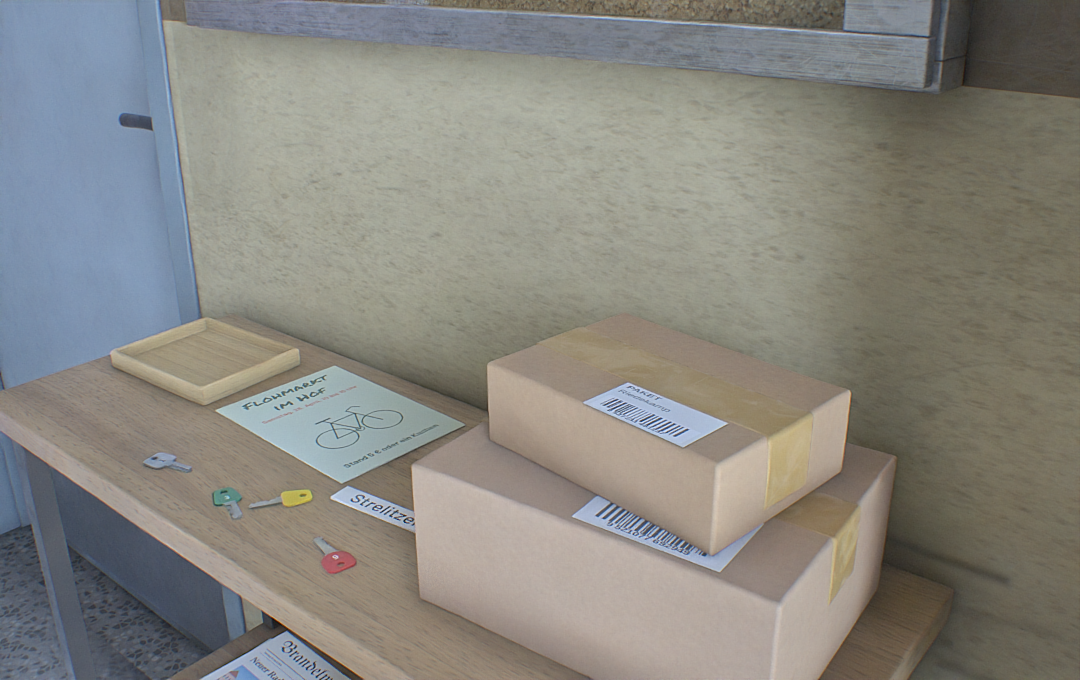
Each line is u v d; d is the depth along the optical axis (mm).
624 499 611
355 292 1103
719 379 648
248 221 1200
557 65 833
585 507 619
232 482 868
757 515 588
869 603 702
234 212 1215
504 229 927
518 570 641
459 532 665
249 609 1503
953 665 751
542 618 642
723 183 763
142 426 969
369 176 1031
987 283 654
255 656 1250
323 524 806
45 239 1861
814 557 567
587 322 894
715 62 668
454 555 676
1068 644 686
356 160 1037
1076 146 594
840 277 722
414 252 1019
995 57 609
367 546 776
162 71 1220
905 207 675
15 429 988
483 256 956
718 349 695
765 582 546
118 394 1037
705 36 668
